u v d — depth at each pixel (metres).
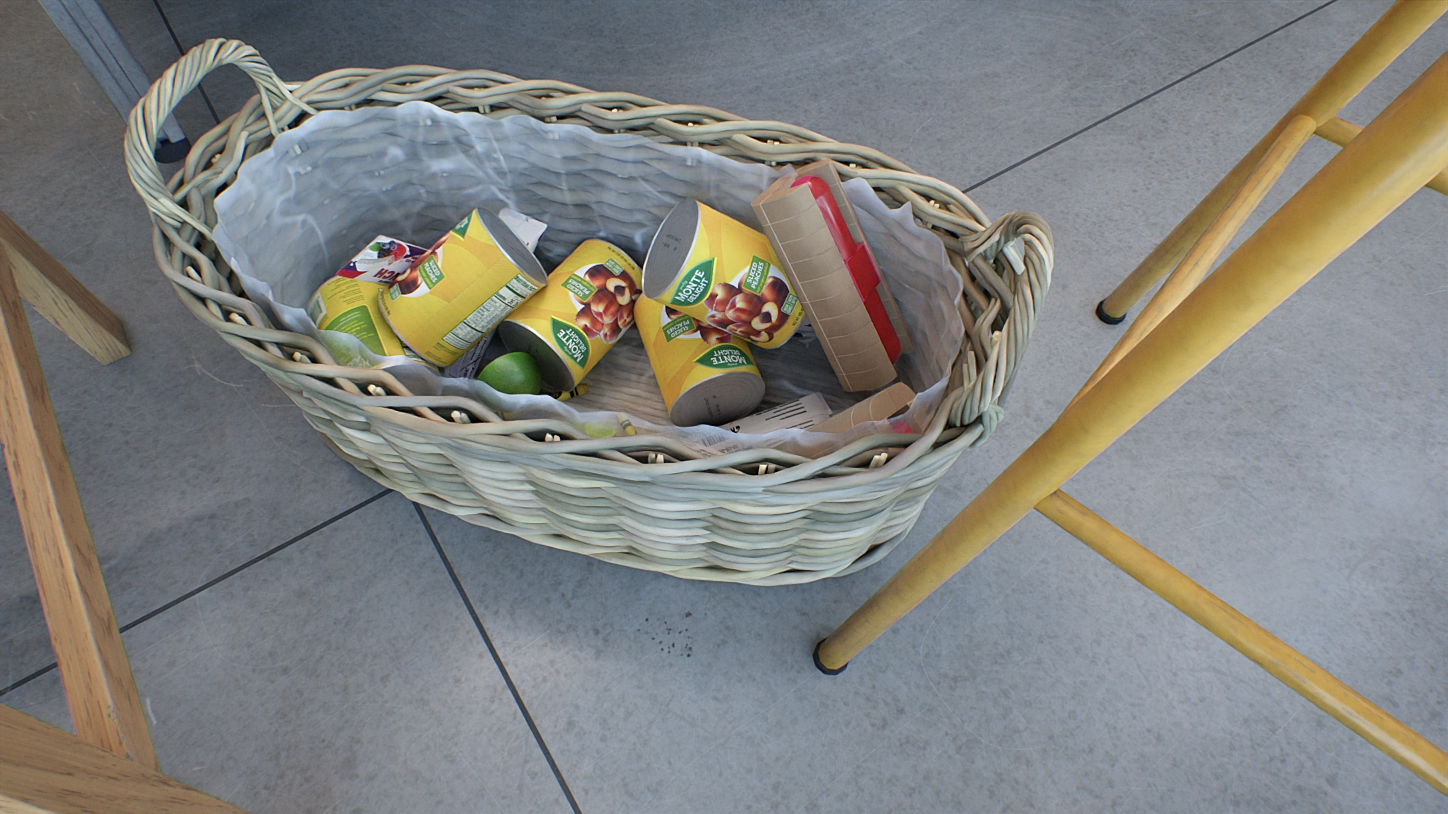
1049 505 0.377
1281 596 0.642
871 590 0.640
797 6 1.021
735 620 0.627
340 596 0.631
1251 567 0.654
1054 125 0.916
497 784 0.565
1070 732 0.588
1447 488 0.693
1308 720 0.595
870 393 0.705
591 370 0.716
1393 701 0.603
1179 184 0.872
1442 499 0.687
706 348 0.635
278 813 0.554
